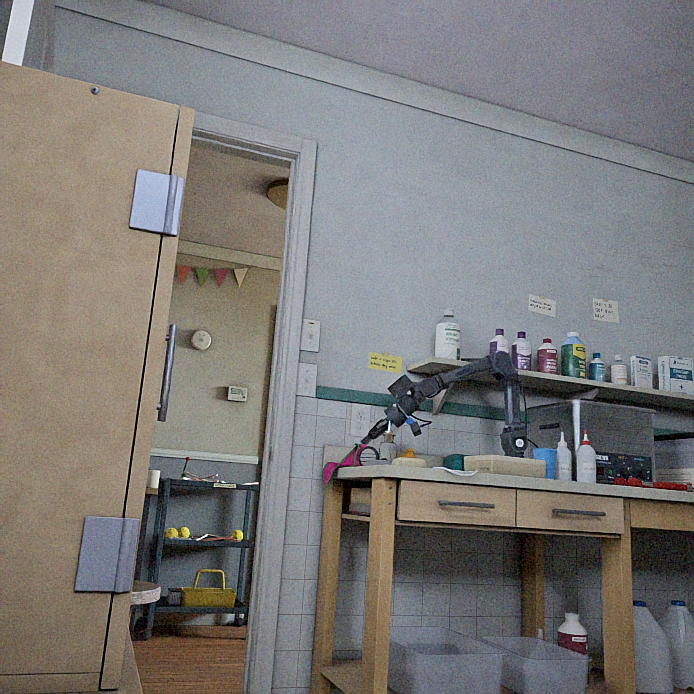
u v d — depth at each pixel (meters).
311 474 2.266
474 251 2.669
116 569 0.472
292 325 2.334
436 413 2.451
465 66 2.547
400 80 2.640
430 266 2.586
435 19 2.314
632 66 2.488
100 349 0.500
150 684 2.812
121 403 0.498
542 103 2.744
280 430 2.248
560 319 2.750
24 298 0.489
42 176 0.510
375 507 1.827
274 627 2.114
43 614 0.455
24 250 0.495
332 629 2.095
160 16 2.364
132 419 0.498
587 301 2.817
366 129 2.605
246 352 4.558
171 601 3.922
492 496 1.877
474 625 2.364
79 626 0.461
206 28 2.412
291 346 2.317
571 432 2.205
